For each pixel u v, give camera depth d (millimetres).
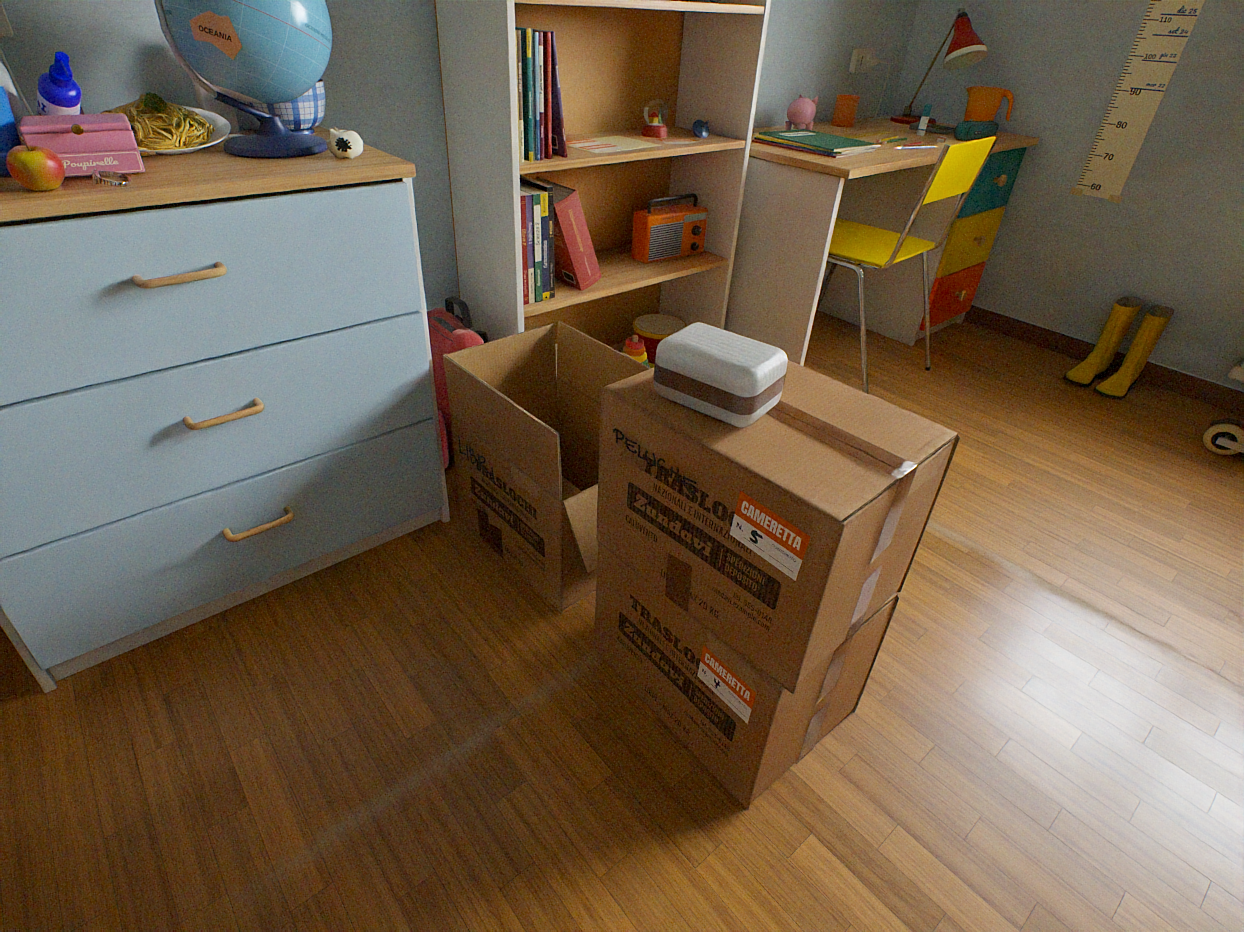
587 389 1573
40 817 1021
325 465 1333
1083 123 2351
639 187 2114
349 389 1293
